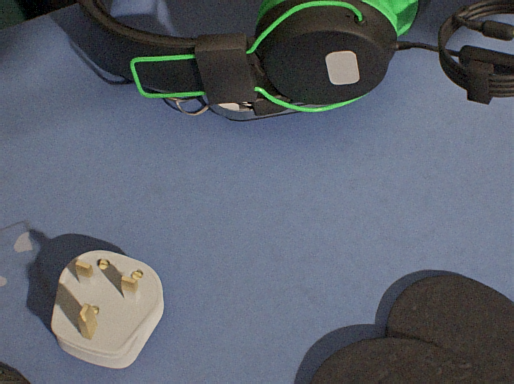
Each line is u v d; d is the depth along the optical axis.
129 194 0.562
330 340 0.522
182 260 0.543
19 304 0.529
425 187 0.567
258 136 0.581
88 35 0.614
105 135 0.580
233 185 0.565
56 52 0.607
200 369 0.514
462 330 0.520
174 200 0.560
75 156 0.573
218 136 0.581
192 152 0.575
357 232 0.553
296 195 0.563
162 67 0.552
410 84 0.601
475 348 0.515
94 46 0.595
